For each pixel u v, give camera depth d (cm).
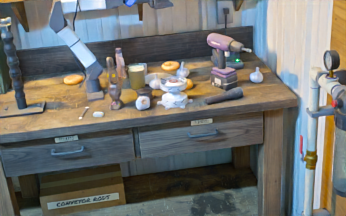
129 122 191.8
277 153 214.1
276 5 222.2
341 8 151.5
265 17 240.5
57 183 249.3
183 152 205.5
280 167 217.3
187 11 246.6
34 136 188.0
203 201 248.8
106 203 248.3
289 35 210.5
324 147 177.8
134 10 242.7
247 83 216.7
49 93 220.9
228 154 284.5
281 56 223.7
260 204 228.5
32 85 231.9
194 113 194.6
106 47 243.6
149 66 246.0
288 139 228.9
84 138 196.0
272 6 228.1
